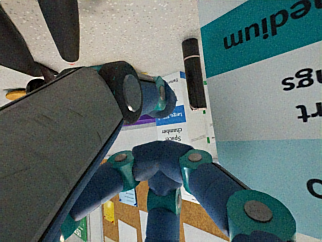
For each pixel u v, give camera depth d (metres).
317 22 0.066
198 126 0.352
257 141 0.079
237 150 0.084
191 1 0.151
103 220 1.047
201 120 0.365
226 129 0.087
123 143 0.900
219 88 0.088
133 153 0.084
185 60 0.213
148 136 0.765
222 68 0.087
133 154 0.084
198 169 0.068
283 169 0.073
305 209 0.070
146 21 0.168
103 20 0.160
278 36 0.073
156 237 0.076
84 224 1.203
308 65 0.067
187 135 0.319
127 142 0.876
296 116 0.070
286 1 0.071
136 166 0.081
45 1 0.111
